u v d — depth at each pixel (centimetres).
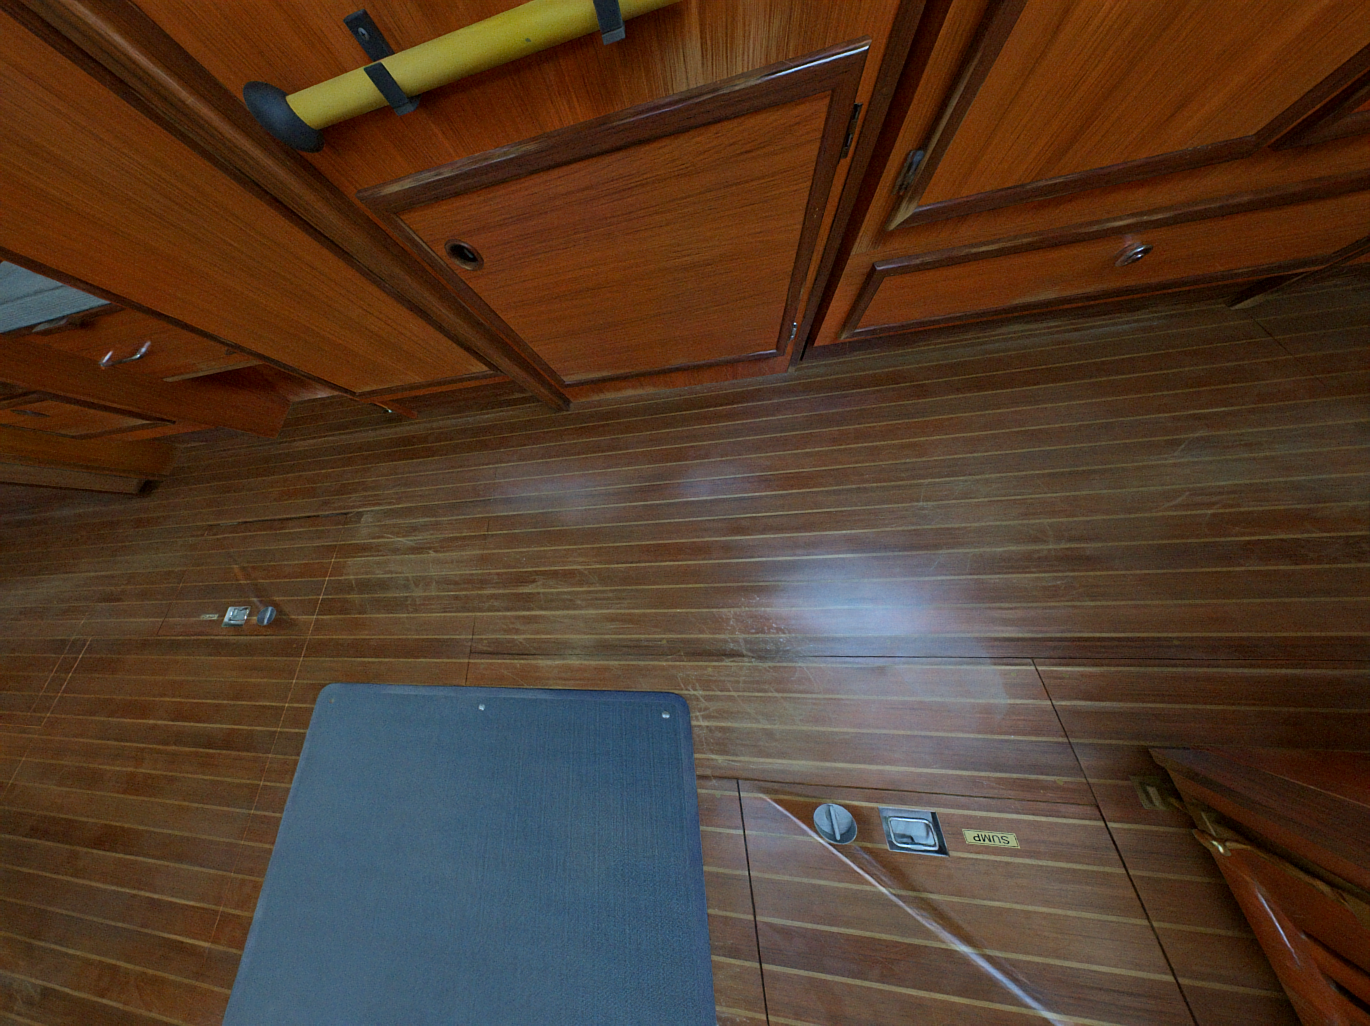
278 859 56.5
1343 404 50.7
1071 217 40.1
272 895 54.7
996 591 50.7
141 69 23.0
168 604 84.1
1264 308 58.1
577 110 28.2
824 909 42.0
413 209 34.6
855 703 49.1
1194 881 37.1
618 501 69.4
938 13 24.8
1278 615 43.6
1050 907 38.5
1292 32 25.2
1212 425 53.1
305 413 102.5
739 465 67.0
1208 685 42.6
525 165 30.8
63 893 62.1
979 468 57.7
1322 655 41.6
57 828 67.2
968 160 32.7
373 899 51.7
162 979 53.6
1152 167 33.7
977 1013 36.8
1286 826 30.6
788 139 30.3
